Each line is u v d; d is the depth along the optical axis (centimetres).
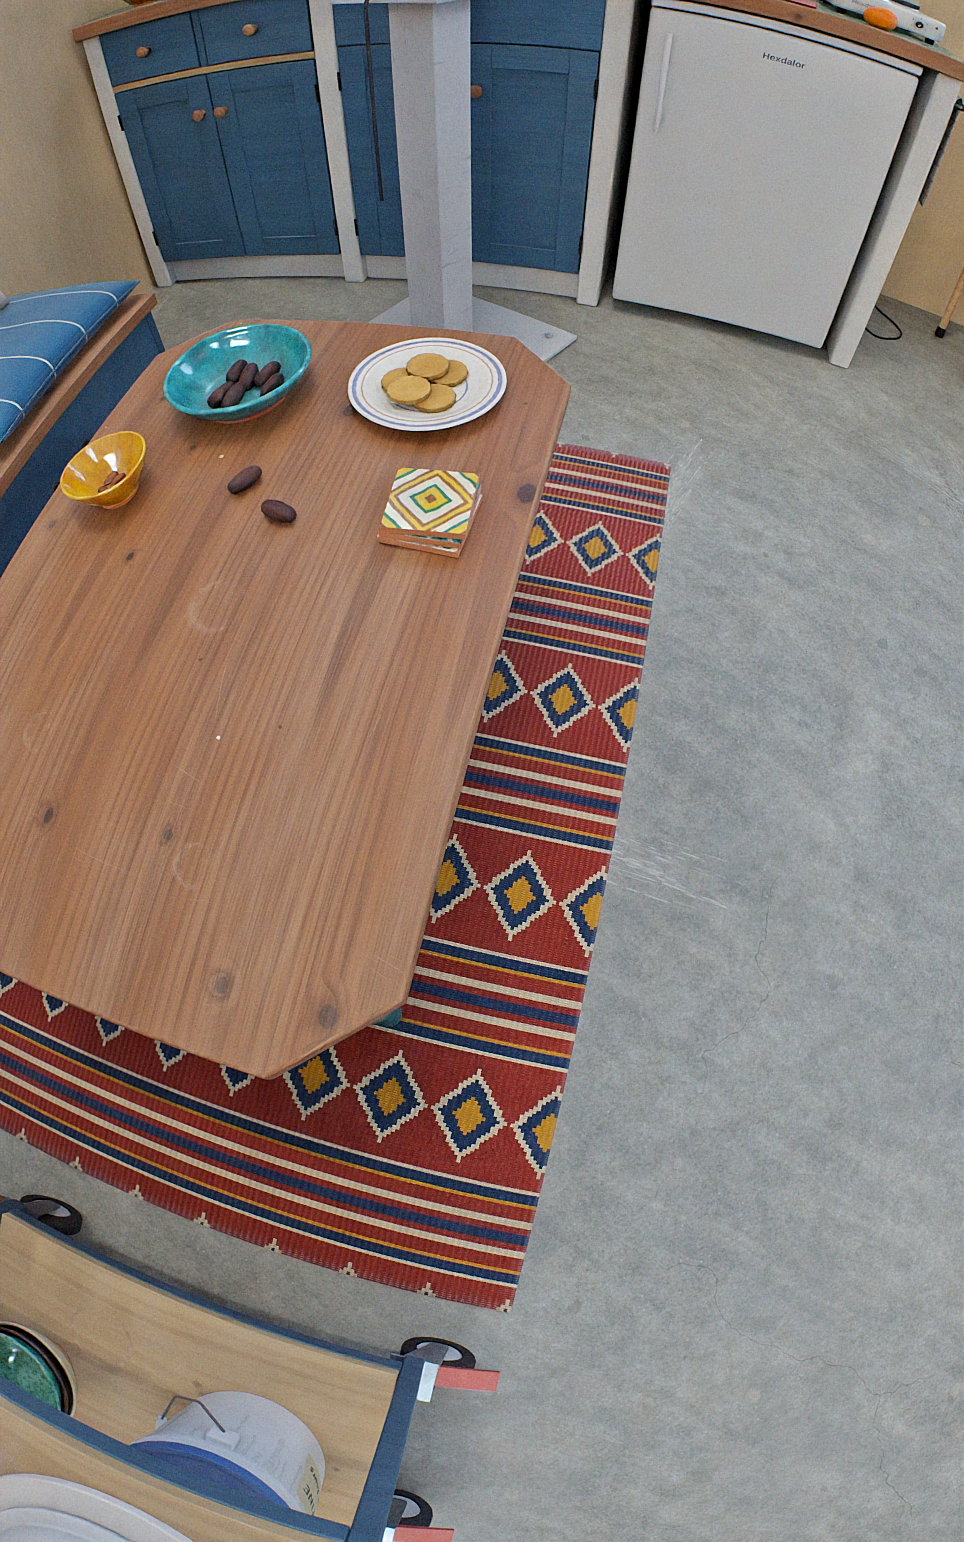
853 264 125.7
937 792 109.7
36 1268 60.6
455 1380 66.8
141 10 81.4
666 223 129.9
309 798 58.8
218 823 57.7
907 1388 71.2
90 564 68.2
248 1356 59.4
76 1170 82.9
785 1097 91.1
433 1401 73.0
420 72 82.2
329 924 54.8
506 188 130.7
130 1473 28.8
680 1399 73.2
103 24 82.8
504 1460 69.1
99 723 61.0
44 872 55.3
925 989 96.9
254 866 56.4
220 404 76.1
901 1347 74.4
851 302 137.2
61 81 91.9
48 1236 63.3
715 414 142.7
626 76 100.8
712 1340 77.0
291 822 57.9
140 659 63.6
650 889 102.7
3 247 106.5
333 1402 57.8
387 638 64.8
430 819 58.4
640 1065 93.1
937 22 70.3
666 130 107.7
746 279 138.2
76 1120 85.6
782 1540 60.6
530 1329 78.0
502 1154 87.7
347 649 64.3
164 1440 42.1
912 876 104.0
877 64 79.1
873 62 79.0
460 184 107.6
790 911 101.7
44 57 82.5
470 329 144.1
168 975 52.6
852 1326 76.6
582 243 141.5
